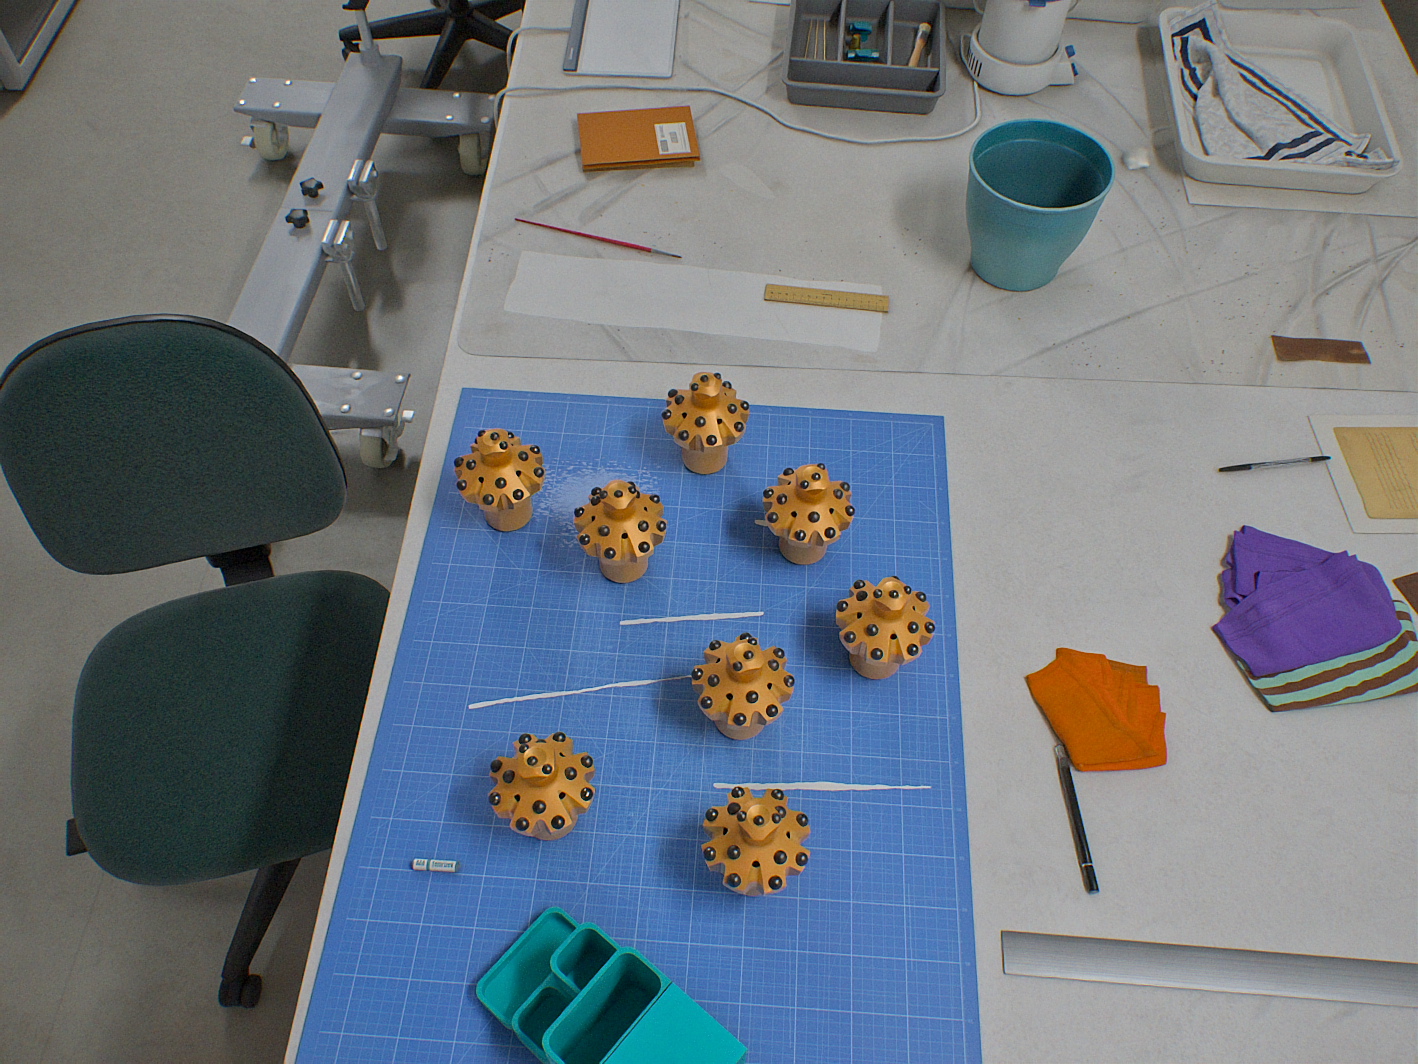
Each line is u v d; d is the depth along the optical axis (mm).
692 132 1749
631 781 1186
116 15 3221
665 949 1093
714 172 1726
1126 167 1743
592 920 1107
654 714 1228
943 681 1255
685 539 1354
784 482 1289
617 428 1446
